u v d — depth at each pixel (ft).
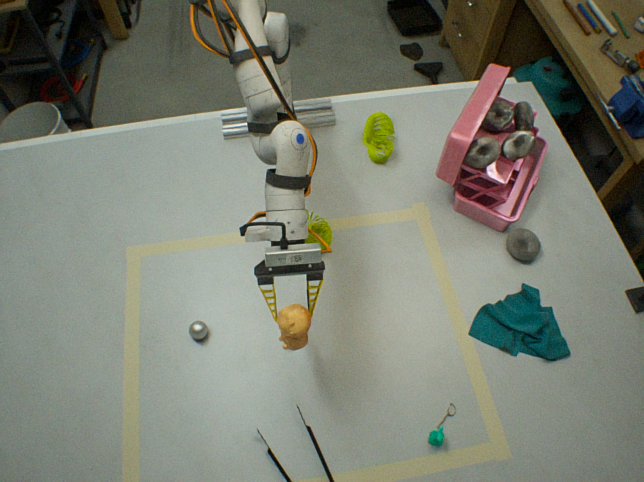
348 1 10.604
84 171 4.312
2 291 3.675
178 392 3.297
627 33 5.437
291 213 2.600
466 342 3.502
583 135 8.419
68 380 3.322
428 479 3.018
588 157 6.744
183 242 3.927
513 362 3.424
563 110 7.116
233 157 4.401
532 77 7.204
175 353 3.442
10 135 7.175
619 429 3.165
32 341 3.466
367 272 3.799
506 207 4.125
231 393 3.299
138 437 3.132
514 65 8.371
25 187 4.216
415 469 3.050
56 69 7.284
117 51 9.675
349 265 3.830
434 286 3.740
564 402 3.270
